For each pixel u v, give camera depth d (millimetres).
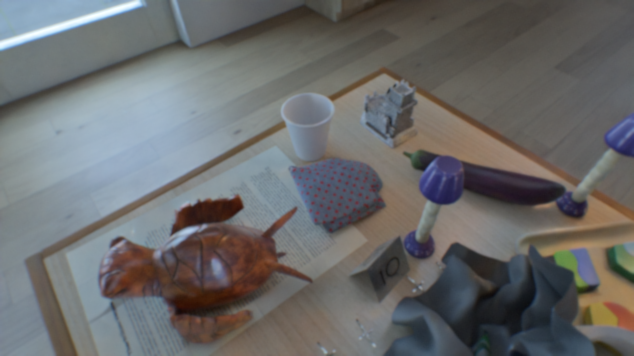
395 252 443
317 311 439
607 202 537
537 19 2437
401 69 2083
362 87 731
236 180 576
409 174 579
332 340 417
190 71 2104
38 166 1632
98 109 1889
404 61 2136
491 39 2281
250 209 539
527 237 480
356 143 626
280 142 631
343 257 485
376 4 2622
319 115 592
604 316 401
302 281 464
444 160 371
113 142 1726
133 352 412
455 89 1952
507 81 1991
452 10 2542
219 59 2182
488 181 519
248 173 585
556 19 2433
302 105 583
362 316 434
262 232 482
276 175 581
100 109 1889
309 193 504
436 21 2443
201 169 593
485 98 1898
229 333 424
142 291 416
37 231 1408
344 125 657
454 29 2370
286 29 2406
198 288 411
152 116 1846
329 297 450
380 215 528
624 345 352
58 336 426
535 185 501
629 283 441
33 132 1781
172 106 1896
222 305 446
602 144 1665
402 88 574
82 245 504
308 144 559
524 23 2405
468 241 498
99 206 1481
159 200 553
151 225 523
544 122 1769
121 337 423
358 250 492
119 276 399
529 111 1824
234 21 2359
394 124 596
